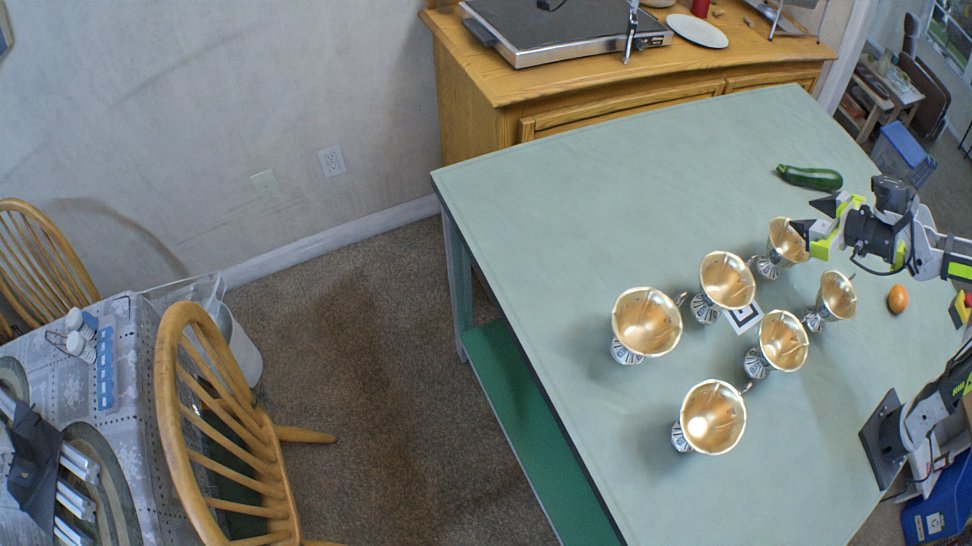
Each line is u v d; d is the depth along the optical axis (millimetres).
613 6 960
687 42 975
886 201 386
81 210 978
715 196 755
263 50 963
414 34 1121
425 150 1485
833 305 575
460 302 1086
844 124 2222
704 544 438
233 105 1043
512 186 764
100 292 1246
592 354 599
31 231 720
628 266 675
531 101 882
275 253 1543
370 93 1220
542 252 690
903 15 2626
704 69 945
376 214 1620
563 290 654
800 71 1146
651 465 509
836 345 578
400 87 1247
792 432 509
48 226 734
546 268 675
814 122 919
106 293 1267
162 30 765
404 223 1709
